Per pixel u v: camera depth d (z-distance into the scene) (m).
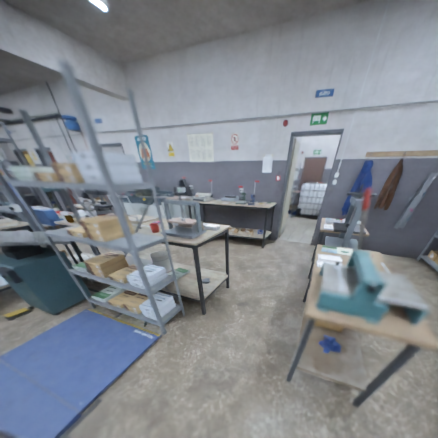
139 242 1.443
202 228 1.870
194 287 2.248
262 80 3.142
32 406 1.279
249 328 1.999
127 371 1.550
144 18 2.669
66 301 2.188
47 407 1.271
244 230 4.428
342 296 0.956
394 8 2.326
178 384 1.459
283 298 2.492
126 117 4.364
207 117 3.746
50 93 4.755
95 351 1.666
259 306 2.335
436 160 2.907
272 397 1.381
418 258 3.635
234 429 1.205
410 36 2.393
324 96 2.973
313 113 3.133
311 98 3.042
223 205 3.967
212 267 3.300
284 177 3.818
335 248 1.876
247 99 3.354
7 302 2.354
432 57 2.418
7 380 1.433
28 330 1.941
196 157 4.272
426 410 1.315
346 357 1.427
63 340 1.771
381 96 2.757
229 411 1.296
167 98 3.825
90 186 1.116
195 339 1.858
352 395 1.399
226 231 2.140
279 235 4.829
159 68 3.590
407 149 2.958
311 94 3.017
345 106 2.950
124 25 2.799
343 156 3.296
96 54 3.388
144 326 2.001
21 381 1.424
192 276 2.489
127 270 1.806
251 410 1.303
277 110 3.284
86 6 2.487
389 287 1.014
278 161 3.710
